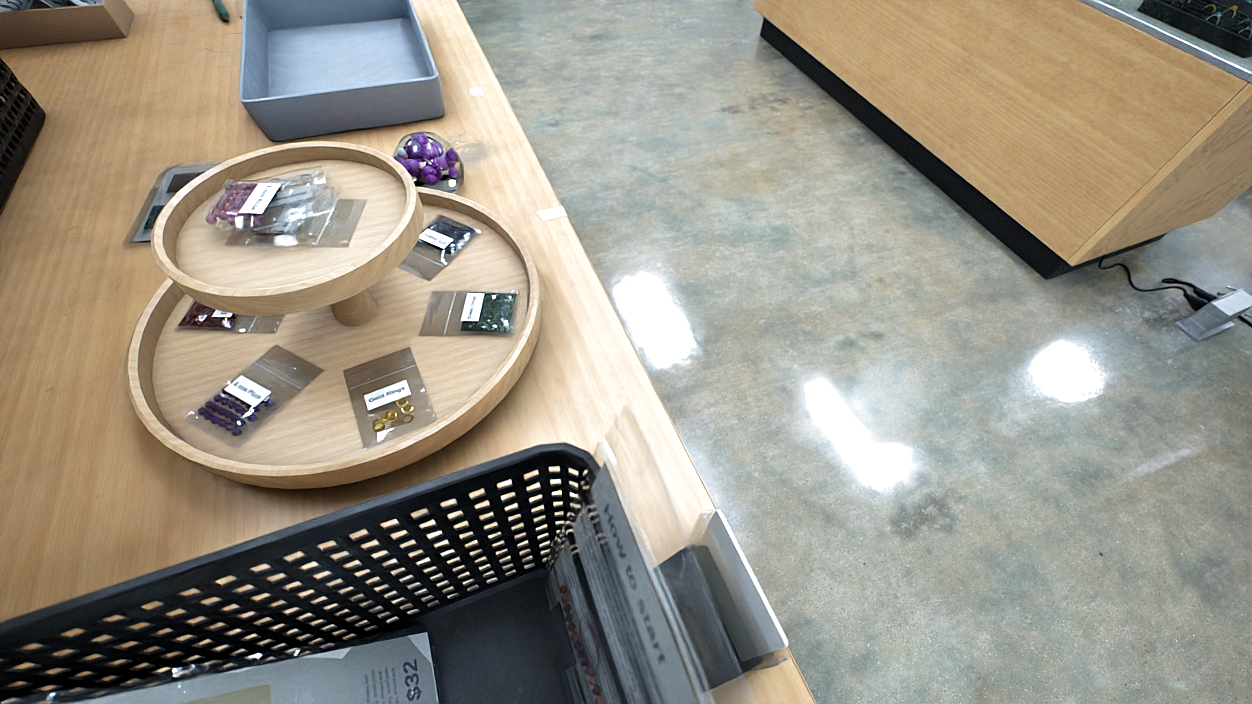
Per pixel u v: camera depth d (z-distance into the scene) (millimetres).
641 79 1725
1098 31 999
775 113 1652
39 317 420
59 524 329
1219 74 867
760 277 1210
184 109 603
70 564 316
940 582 828
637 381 421
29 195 502
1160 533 901
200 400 357
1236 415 1063
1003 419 1020
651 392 416
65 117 579
